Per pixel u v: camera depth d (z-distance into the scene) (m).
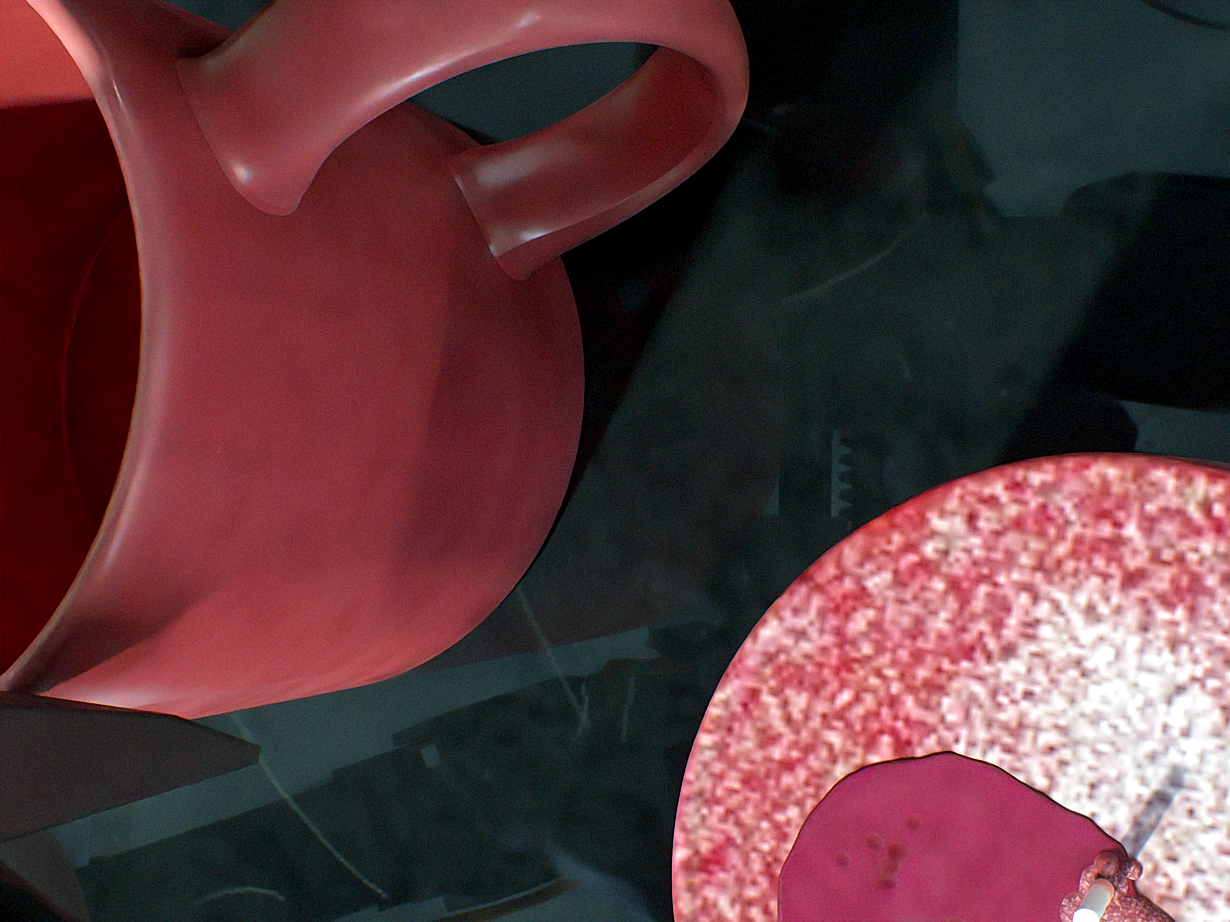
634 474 0.244
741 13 0.241
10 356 0.259
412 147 0.219
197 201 0.163
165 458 0.158
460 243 0.216
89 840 0.271
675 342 0.243
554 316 0.238
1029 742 0.152
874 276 0.235
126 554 0.158
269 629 0.192
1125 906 0.148
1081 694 0.151
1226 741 0.147
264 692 0.213
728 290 0.241
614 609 0.245
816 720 0.157
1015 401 0.229
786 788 0.157
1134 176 0.224
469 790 0.251
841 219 0.236
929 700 0.154
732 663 0.158
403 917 0.254
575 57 0.248
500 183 0.225
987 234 0.230
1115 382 0.225
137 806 0.268
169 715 0.150
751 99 0.240
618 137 0.228
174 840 0.266
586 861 0.245
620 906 0.244
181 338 0.158
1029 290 0.228
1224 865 0.147
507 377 0.222
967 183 0.231
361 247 0.191
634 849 0.243
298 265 0.177
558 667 0.247
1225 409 0.220
